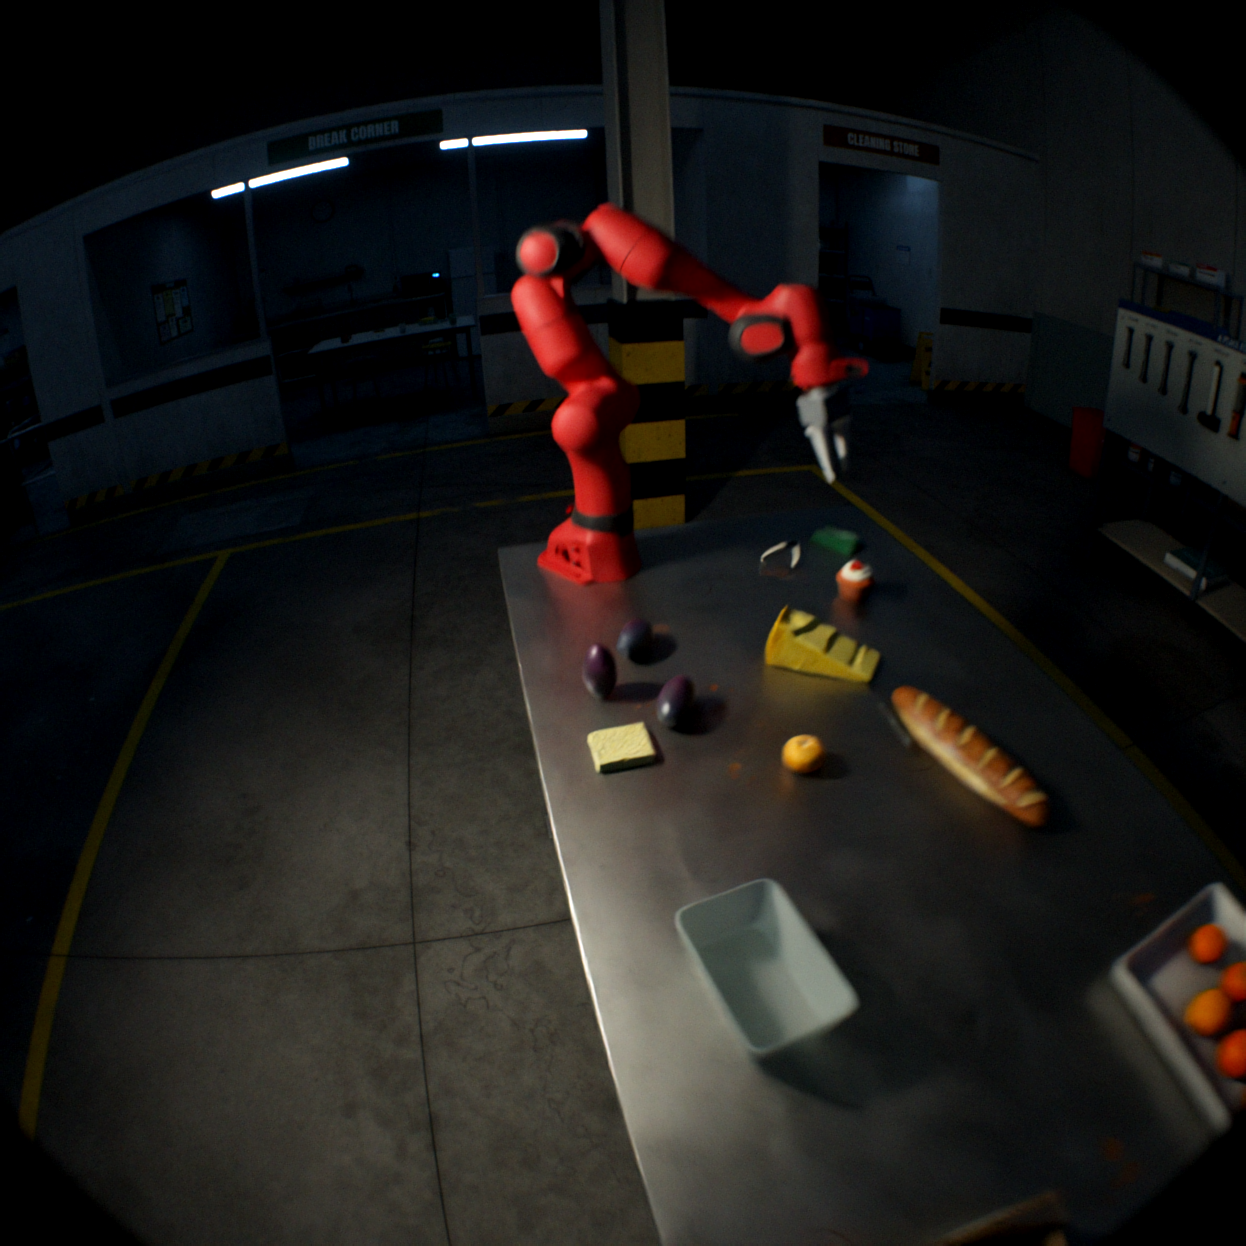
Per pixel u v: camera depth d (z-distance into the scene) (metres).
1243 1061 0.409
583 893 0.801
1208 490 3.723
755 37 6.825
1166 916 0.651
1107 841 0.777
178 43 4.835
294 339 7.940
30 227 3.167
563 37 6.472
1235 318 3.273
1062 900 0.714
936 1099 0.534
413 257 7.795
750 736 1.024
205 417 4.561
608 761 0.968
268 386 4.592
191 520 4.305
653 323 3.030
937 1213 0.425
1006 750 0.954
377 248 7.602
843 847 0.836
